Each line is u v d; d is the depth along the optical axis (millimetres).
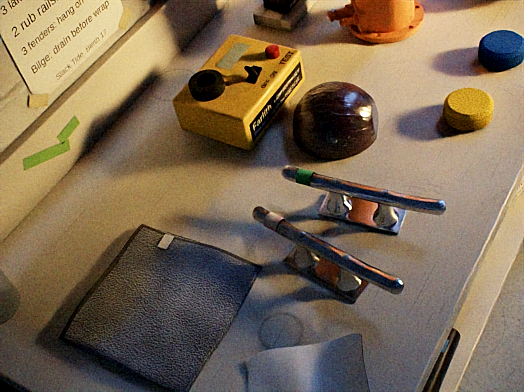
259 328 844
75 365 853
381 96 1072
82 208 1021
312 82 1119
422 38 1145
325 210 940
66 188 1053
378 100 1067
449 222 900
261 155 1032
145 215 992
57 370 852
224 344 838
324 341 819
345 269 826
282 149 1033
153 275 907
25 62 963
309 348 815
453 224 897
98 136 1109
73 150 1070
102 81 1079
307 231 927
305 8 1229
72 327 874
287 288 875
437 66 1095
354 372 773
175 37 1200
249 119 1000
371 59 1132
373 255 886
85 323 874
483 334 1769
